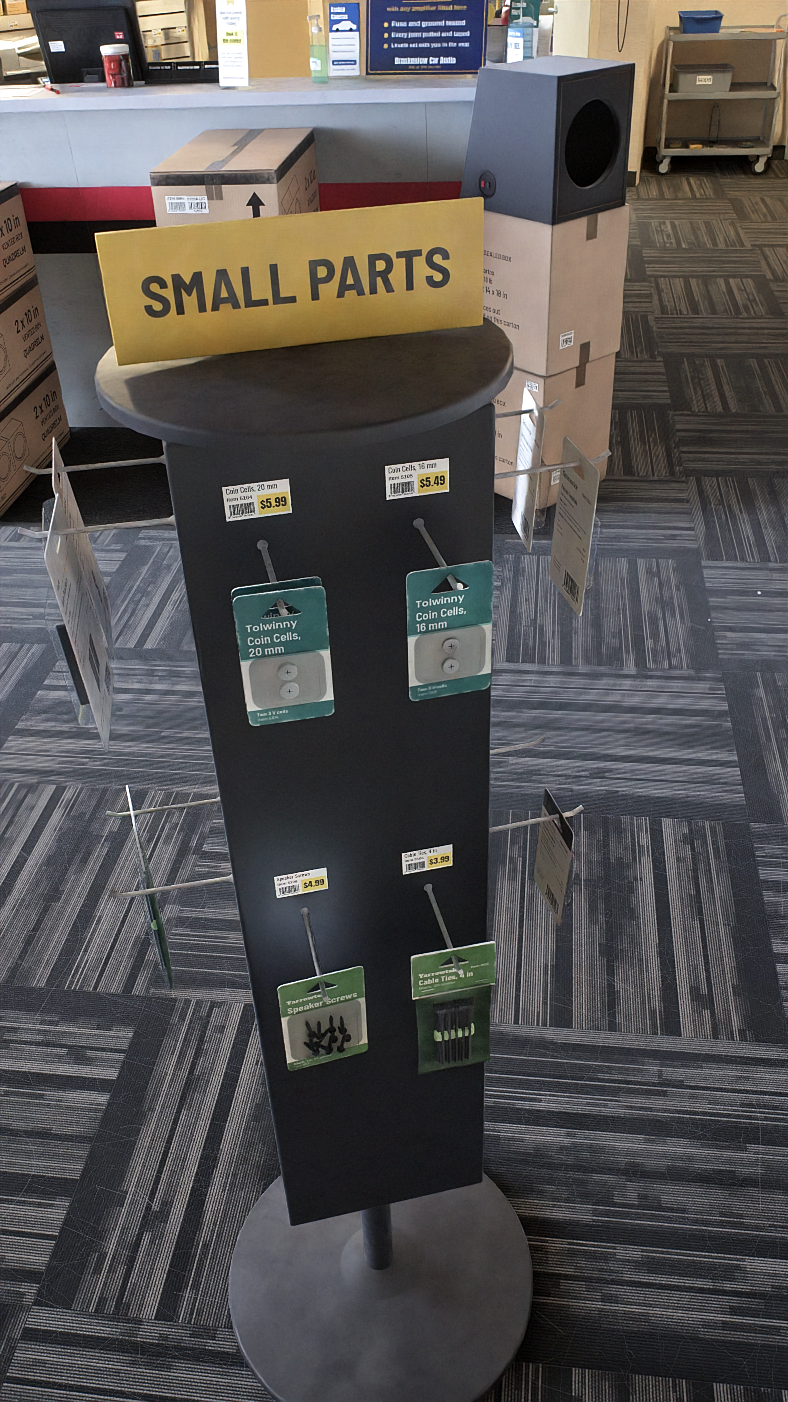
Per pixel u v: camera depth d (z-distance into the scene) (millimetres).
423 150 3781
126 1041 2169
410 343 932
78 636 936
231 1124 2015
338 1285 1732
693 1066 2076
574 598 1033
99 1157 1972
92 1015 2222
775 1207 1851
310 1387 1631
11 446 4049
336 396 847
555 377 3640
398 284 922
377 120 3736
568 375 3679
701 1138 1958
